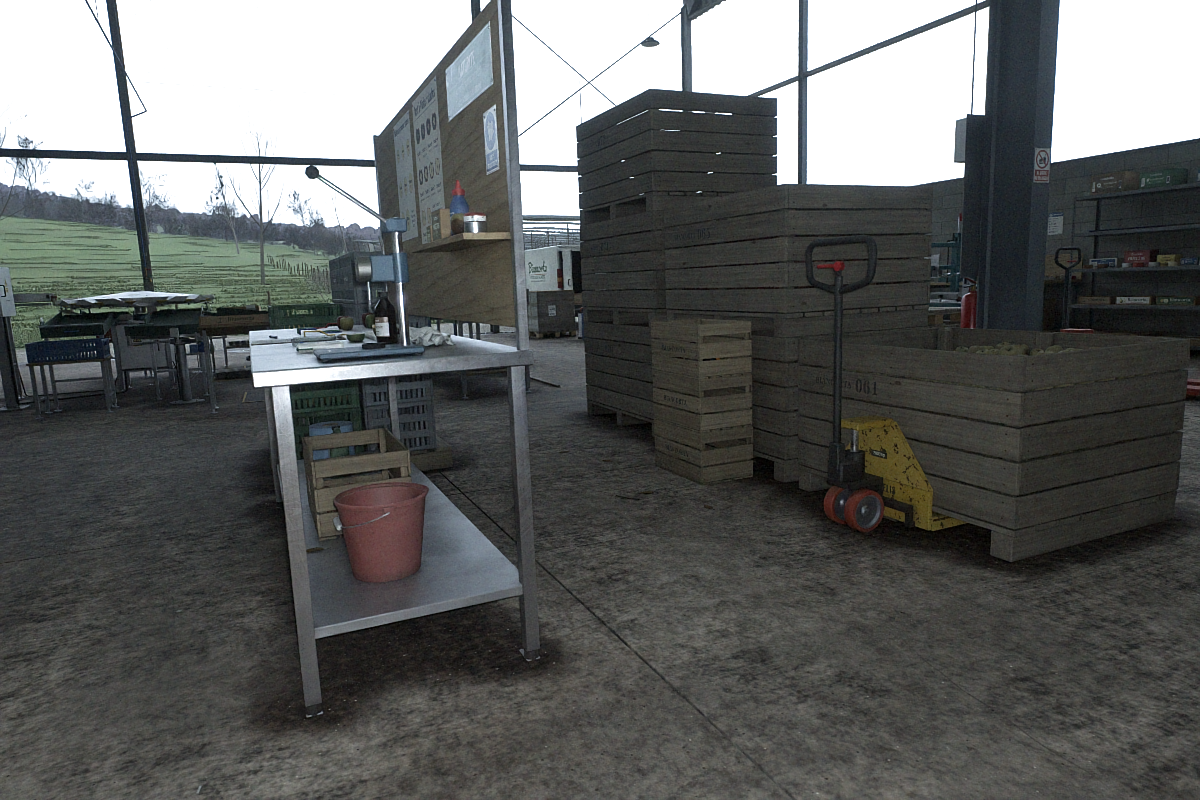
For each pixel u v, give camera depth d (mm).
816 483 3778
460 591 2132
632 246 5219
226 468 4778
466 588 2151
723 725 1841
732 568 2826
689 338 3928
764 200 3864
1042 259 5356
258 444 5501
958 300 8485
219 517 3728
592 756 1740
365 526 2167
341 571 2319
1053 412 2761
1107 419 2901
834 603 2494
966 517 2940
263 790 1667
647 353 5178
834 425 3117
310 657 1928
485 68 2105
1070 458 2836
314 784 1680
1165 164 9097
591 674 2103
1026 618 2338
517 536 2154
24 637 2476
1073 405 2804
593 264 5828
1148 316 9436
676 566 2866
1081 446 2856
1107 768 1633
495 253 2200
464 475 4369
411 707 1973
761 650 2201
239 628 2479
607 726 1855
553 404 6797
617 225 5394
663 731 1826
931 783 1606
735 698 1956
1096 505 2939
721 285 4290
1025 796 1557
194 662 2261
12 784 1723
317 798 1633
